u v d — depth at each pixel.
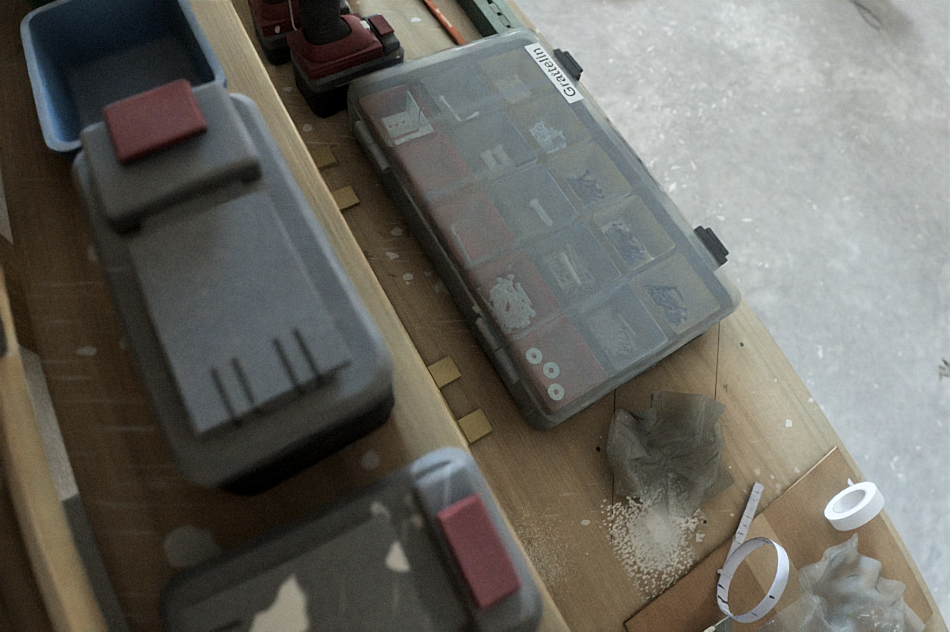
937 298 1.841
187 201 0.186
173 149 0.186
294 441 0.169
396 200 0.589
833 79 2.246
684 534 0.519
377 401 0.185
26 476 0.143
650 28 2.144
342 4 0.650
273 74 0.662
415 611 0.166
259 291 0.173
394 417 0.244
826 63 2.286
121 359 0.234
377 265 0.581
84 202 0.187
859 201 1.959
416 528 0.181
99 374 0.230
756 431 0.575
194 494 0.218
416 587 0.169
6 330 0.168
